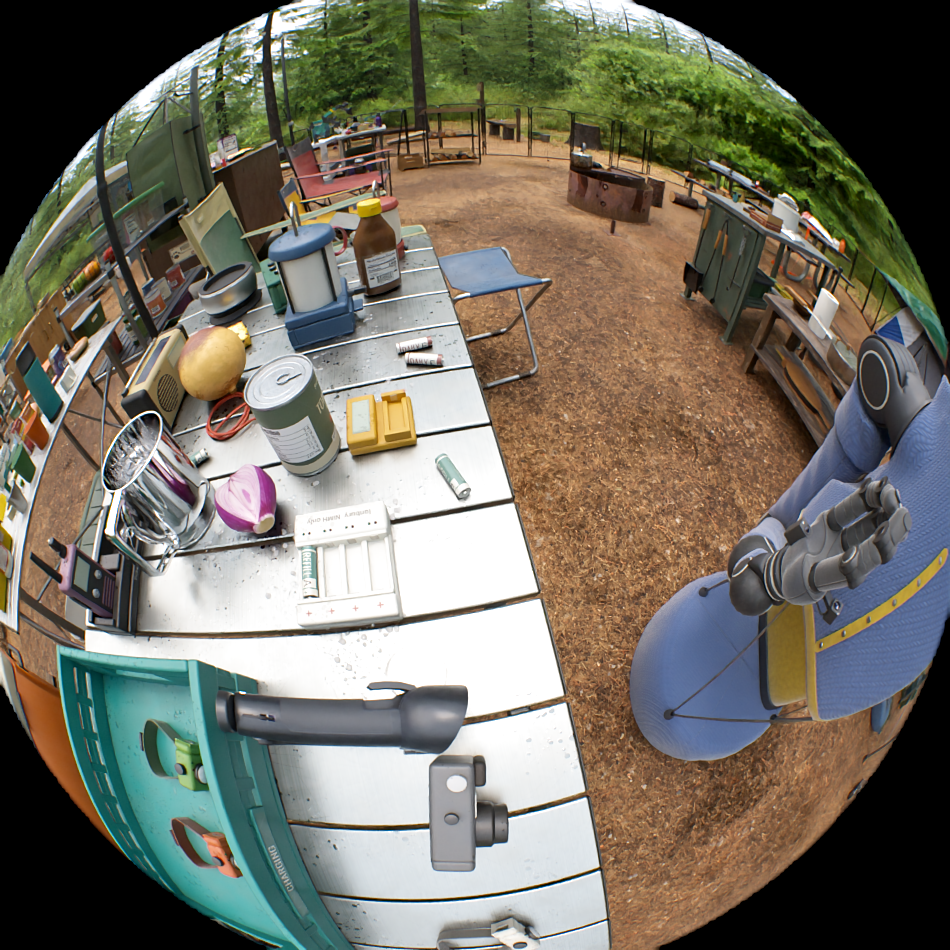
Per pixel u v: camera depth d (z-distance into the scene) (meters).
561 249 2.183
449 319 0.572
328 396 0.493
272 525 0.364
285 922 0.085
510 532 0.383
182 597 0.345
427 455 0.435
